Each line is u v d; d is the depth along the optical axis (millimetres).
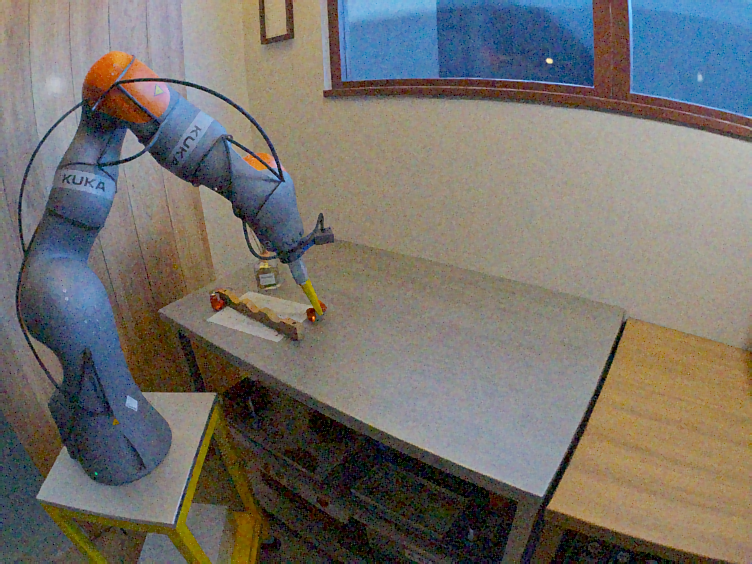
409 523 965
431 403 798
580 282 1106
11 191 869
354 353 946
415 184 1281
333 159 1418
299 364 917
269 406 1355
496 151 1098
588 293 1104
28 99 831
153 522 678
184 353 1211
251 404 1225
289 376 881
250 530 1173
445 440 714
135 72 635
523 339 961
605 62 864
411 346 960
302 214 1605
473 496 1032
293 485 1429
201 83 1349
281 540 1367
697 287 915
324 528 1316
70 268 640
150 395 1008
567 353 904
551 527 637
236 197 812
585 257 1072
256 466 1556
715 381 791
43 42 802
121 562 1189
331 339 996
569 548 858
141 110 670
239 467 1111
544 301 1103
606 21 814
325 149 1420
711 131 759
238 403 1359
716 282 880
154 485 755
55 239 646
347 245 1485
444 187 1231
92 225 681
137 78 593
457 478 1088
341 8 1206
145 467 777
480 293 1155
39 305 590
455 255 1302
